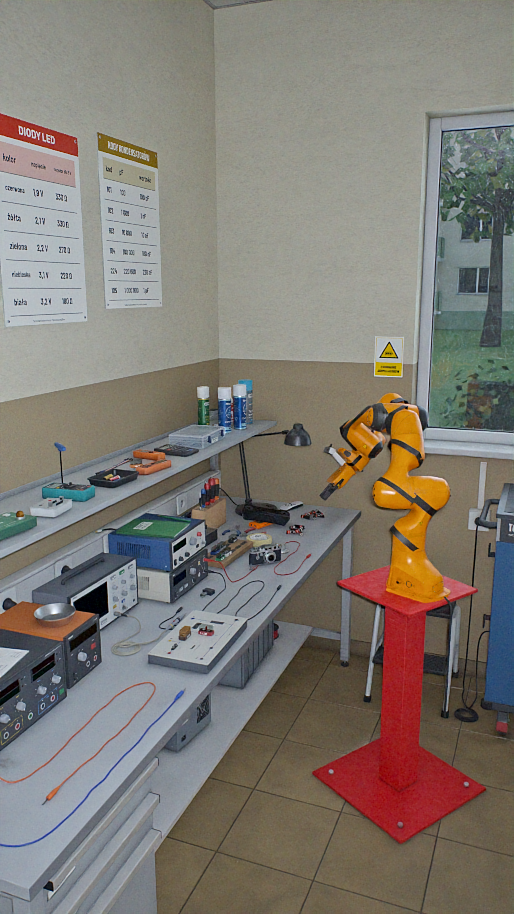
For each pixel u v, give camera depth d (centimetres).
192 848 240.1
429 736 299.9
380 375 332.5
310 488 357.3
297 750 291.1
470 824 250.4
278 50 318.7
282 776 275.5
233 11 322.2
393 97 305.6
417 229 313.3
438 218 323.8
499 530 276.3
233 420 327.5
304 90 318.2
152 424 304.2
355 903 218.3
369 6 301.6
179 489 324.5
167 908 216.7
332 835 245.7
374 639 329.6
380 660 321.5
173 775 247.9
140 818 165.7
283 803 261.0
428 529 339.9
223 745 264.2
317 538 303.6
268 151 329.7
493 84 291.1
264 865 233.0
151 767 168.3
